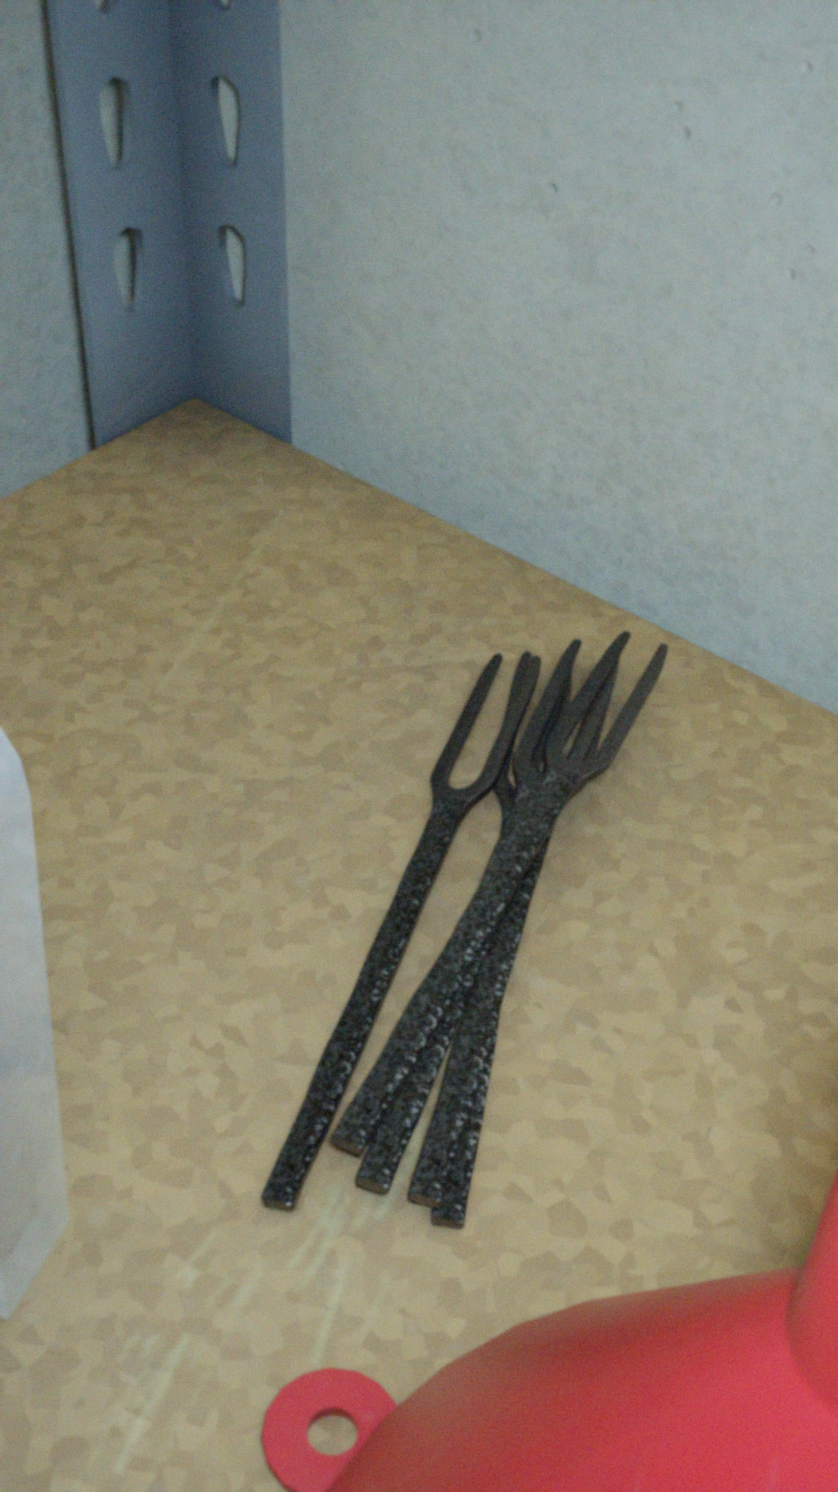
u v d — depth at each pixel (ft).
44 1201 1.040
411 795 1.302
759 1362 0.592
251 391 1.657
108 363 1.610
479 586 1.492
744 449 1.395
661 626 1.546
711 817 1.291
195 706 1.371
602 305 1.416
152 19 1.475
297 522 1.556
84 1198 1.042
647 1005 1.159
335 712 1.369
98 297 1.565
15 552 1.515
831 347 1.298
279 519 1.559
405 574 1.503
